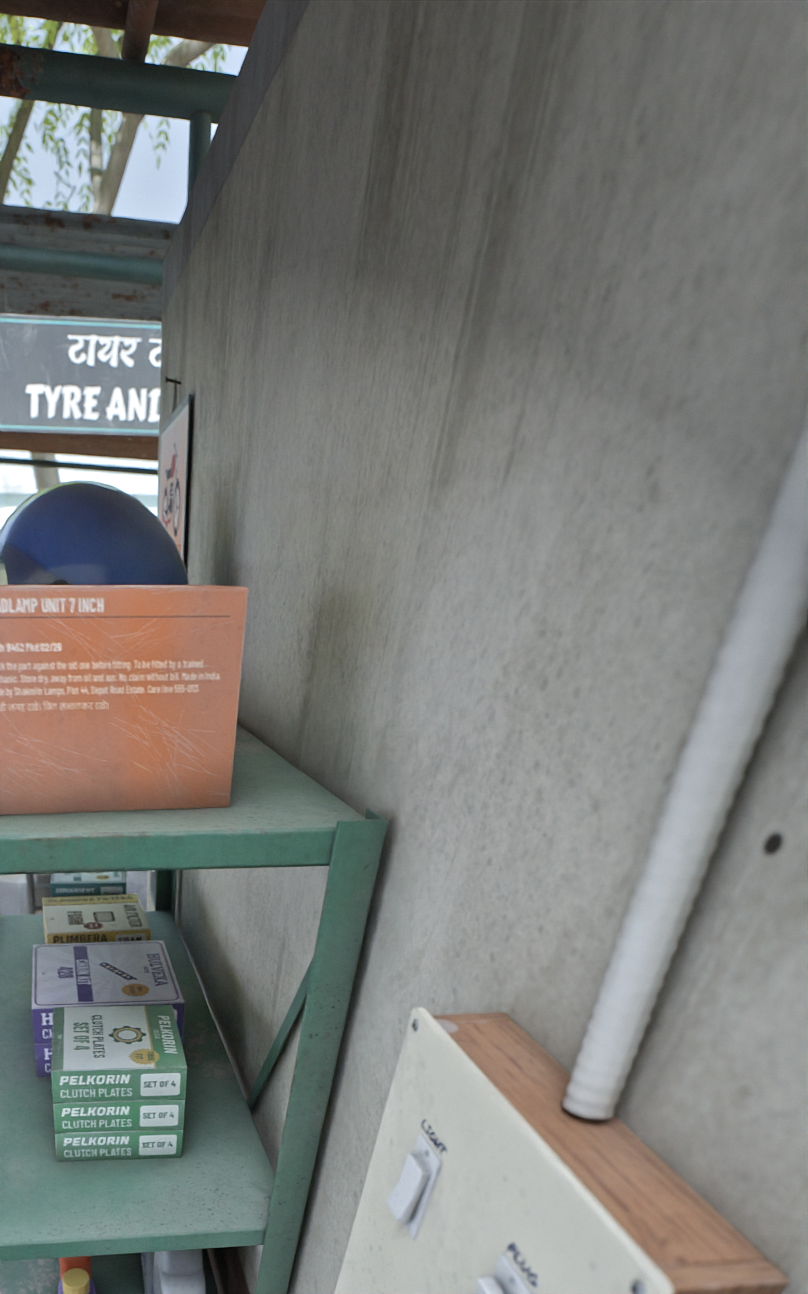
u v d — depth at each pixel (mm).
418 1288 401
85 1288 929
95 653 472
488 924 403
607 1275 258
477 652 399
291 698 706
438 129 410
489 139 366
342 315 547
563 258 320
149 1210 754
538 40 328
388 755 510
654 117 271
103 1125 788
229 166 817
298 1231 735
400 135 451
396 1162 420
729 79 242
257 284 742
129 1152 813
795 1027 237
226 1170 804
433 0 408
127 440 5055
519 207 347
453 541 417
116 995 920
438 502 430
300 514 655
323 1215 693
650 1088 297
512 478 362
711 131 249
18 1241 718
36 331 2123
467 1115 343
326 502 595
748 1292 243
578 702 326
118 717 496
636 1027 285
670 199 266
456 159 394
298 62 605
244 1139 849
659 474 277
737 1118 259
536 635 351
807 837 230
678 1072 283
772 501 235
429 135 419
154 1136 801
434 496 434
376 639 519
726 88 243
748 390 241
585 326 310
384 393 488
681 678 272
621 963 278
